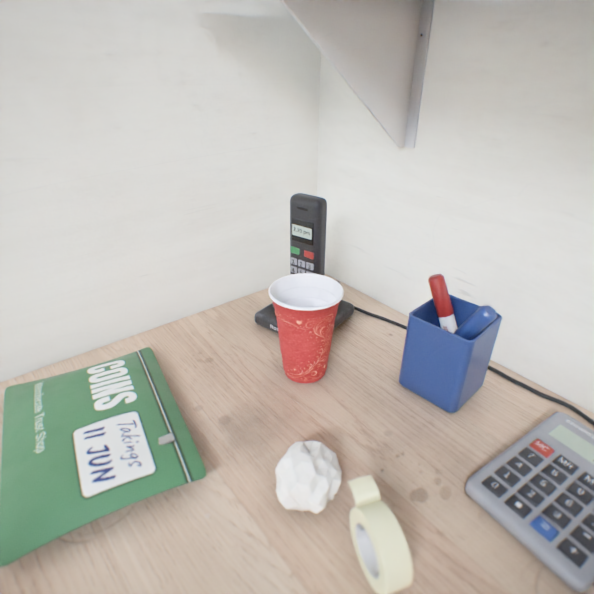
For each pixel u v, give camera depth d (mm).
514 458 372
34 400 413
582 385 451
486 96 437
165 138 503
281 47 551
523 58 400
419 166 525
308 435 414
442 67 463
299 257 542
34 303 482
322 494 324
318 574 302
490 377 494
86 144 453
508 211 456
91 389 421
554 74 384
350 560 311
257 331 571
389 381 485
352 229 652
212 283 628
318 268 537
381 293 646
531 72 398
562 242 423
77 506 320
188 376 488
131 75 454
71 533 326
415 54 479
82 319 524
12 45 384
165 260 565
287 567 306
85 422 382
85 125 445
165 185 525
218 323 587
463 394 433
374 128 560
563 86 382
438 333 414
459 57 446
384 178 573
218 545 319
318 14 383
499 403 456
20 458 356
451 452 398
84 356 518
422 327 426
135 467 347
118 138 470
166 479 346
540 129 407
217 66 508
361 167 599
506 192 451
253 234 641
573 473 360
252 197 614
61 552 313
